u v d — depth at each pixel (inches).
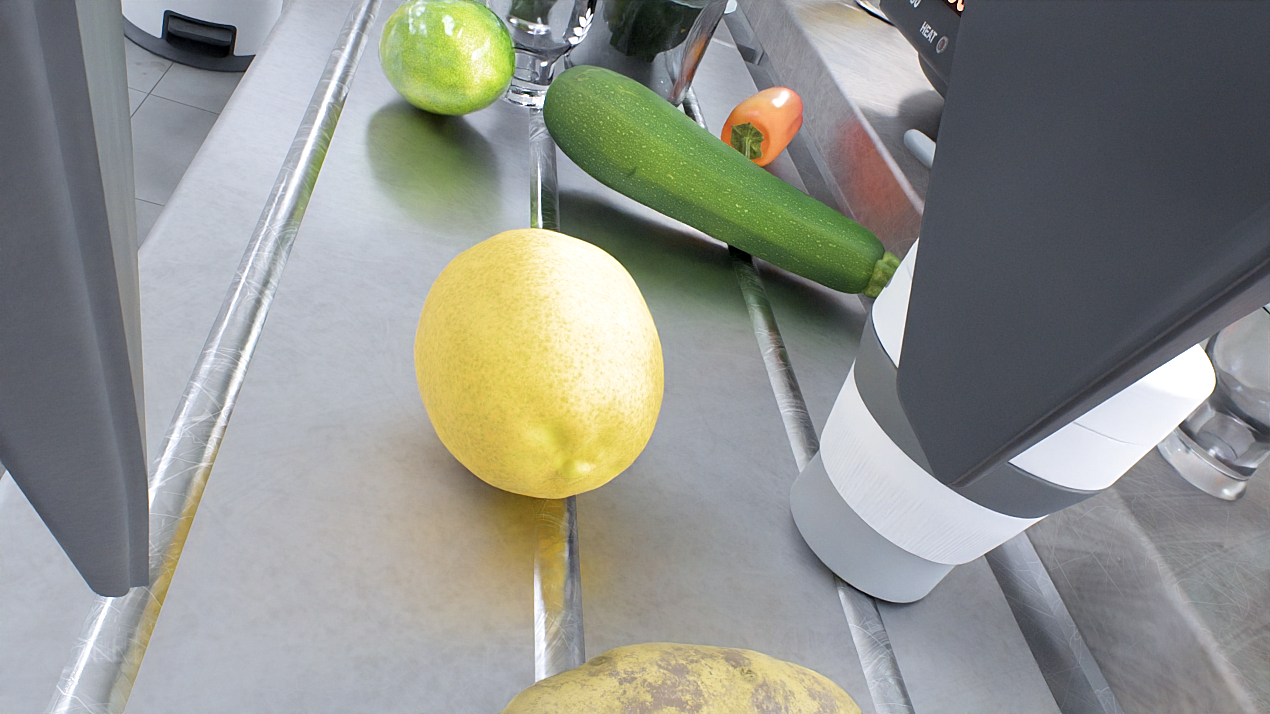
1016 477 10.63
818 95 25.55
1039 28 3.27
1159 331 2.91
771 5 30.70
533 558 11.06
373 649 9.37
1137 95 2.97
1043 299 3.25
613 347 10.42
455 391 10.25
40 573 8.67
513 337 10.15
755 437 14.64
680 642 10.93
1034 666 12.97
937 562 12.10
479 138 18.97
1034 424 3.30
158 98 78.78
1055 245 3.21
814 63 26.32
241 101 16.55
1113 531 12.96
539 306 10.28
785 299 18.63
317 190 15.30
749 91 28.19
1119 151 3.02
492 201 17.21
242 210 14.12
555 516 11.56
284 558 9.78
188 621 8.86
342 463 11.07
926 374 3.71
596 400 10.21
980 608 13.50
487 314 10.32
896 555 12.17
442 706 9.18
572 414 10.12
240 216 13.99
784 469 14.28
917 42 23.40
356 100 18.22
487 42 17.68
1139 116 2.97
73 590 8.67
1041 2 3.26
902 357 3.82
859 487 11.94
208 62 85.84
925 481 11.24
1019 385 3.33
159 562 9.10
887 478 11.57
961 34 3.55
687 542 12.26
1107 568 12.91
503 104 20.70
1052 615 14.15
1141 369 3.08
